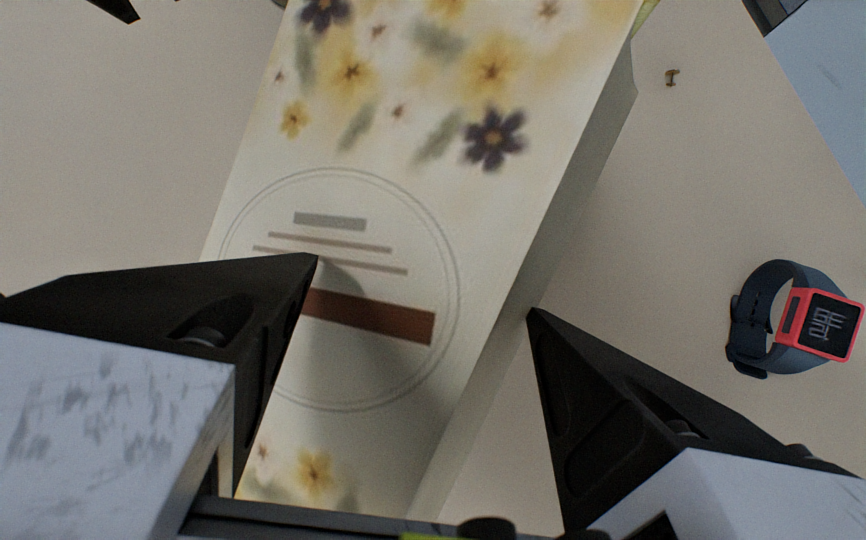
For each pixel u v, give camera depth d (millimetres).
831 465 72
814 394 287
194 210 262
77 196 255
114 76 275
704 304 292
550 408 101
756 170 324
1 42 270
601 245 292
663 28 344
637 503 67
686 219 306
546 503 249
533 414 260
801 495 60
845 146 486
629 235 297
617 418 77
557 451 93
